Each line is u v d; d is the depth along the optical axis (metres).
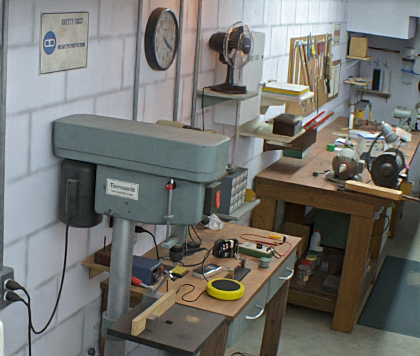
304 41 5.011
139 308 2.501
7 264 2.334
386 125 4.362
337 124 6.448
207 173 2.138
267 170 4.668
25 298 2.462
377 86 7.615
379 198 4.123
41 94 2.329
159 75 3.062
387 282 5.151
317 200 4.329
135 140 2.220
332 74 6.277
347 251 4.281
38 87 2.308
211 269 3.014
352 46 6.760
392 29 6.453
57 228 2.561
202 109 3.405
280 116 4.060
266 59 4.391
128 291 2.456
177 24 3.034
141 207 2.289
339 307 4.376
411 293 4.942
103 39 2.605
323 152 5.268
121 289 2.440
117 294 2.446
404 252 5.804
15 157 2.269
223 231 3.548
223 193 3.722
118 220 2.383
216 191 2.210
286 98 3.883
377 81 7.599
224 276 3.000
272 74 4.557
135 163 2.240
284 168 4.738
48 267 2.556
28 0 2.178
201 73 3.472
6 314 2.379
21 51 2.196
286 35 4.731
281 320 3.571
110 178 2.327
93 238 2.804
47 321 2.617
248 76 3.630
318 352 4.142
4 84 2.118
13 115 2.220
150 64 2.943
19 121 2.253
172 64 3.159
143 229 2.976
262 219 4.554
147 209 2.279
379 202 4.108
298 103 5.198
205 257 3.206
